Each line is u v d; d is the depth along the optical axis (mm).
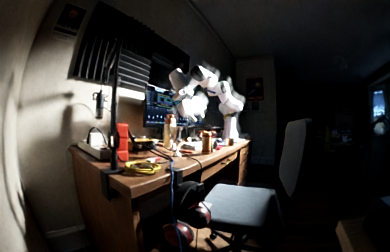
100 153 434
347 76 3269
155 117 1064
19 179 261
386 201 62
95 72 737
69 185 539
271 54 3159
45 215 385
